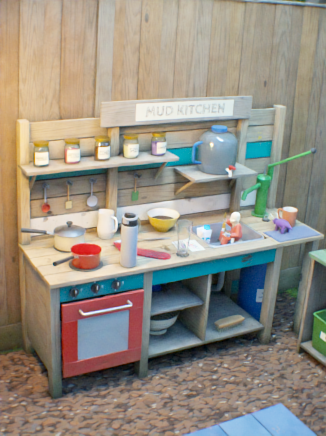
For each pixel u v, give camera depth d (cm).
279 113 352.2
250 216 359.9
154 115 313.3
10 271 315.7
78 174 310.7
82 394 300.4
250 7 327.4
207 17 318.3
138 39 304.8
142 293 295.5
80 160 302.8
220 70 332.5
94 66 299.1
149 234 327.4
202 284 321.4
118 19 295.5
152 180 332.3
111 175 315.4
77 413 286.7
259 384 316.5
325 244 418.2
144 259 299.5
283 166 377.4
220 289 348.2
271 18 336.8
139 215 336.1
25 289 314.3
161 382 313.9
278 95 356.5
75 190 313.0
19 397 294.0
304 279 351.6
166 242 319.3
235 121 344.3
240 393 308.8
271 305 342.9
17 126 286.9
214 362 333.1
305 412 296.3
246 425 210.5
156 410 292.9
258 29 334.6
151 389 308.0
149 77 314.4
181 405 297.6
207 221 348.9
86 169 295.3
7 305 321.5
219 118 332.4
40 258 293.2
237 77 339.9
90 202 318.4
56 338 283.8
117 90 308.6
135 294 293.7
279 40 343.6
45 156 287.2
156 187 335.0
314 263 324.3
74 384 307.4
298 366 333.0
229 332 339.3
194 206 351.1
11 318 325.2
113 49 299.9
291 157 345.9
